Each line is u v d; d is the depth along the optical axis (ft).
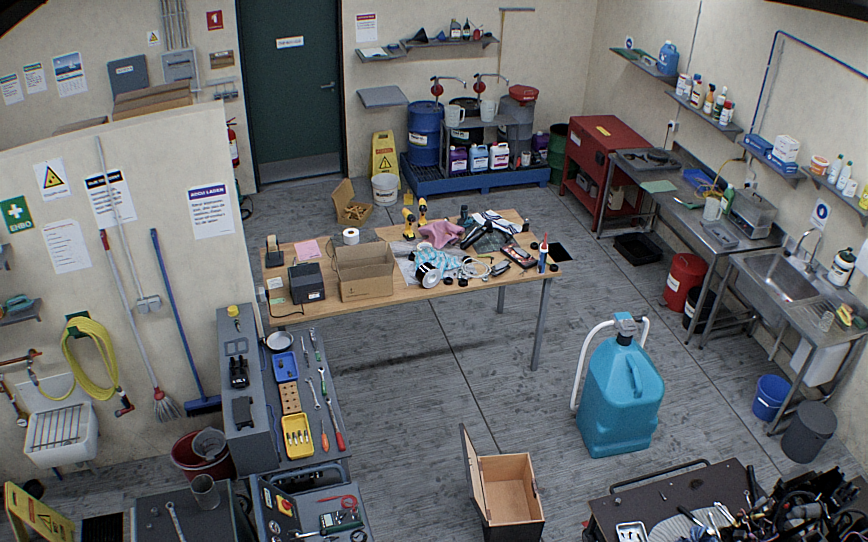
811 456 13.182
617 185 18.763
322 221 19.361
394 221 19.533
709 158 16.670
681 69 16.734
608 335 16.193
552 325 16.335
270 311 11.370
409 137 20.293
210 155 8.768
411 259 12.938
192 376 11.446
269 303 11.241
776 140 13.235
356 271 11.446
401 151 21.521
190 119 8.258
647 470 13.105
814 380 13.420
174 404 11.516
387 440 13.298
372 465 12.797
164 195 8.888
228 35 16.547
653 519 10.497
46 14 13.615
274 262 12.595
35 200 7.973
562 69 21.300
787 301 14.059
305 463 9.338
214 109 8.308
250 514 11.683
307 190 20.783
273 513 8.154
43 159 7.630
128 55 15.651
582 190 20.636
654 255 18.478
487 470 12.361
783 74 13.127
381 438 13.326
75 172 8.001
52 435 10.726
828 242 13.221
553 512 12.241
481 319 16.332
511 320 16.376
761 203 14.313
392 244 13.375
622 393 12.256
